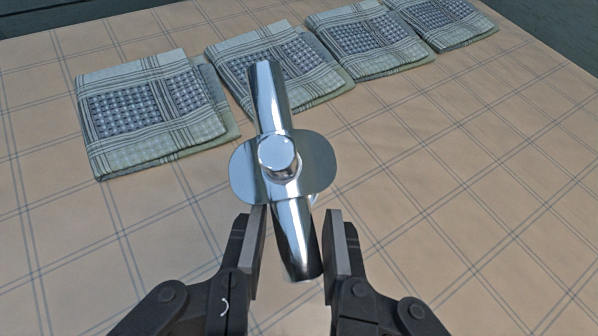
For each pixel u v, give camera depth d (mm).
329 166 128
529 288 316
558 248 345
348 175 369
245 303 89
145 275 284
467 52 538
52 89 393
